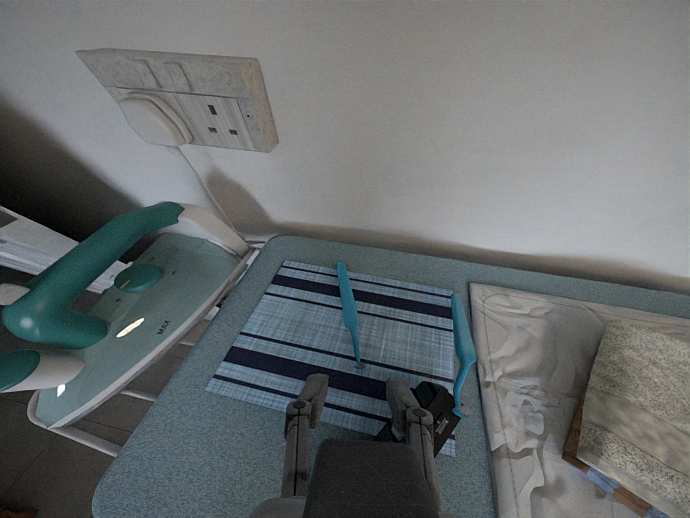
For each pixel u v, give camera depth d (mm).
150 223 216
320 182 302
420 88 183
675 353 218
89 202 490
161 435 195
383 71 178
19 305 153
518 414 208
